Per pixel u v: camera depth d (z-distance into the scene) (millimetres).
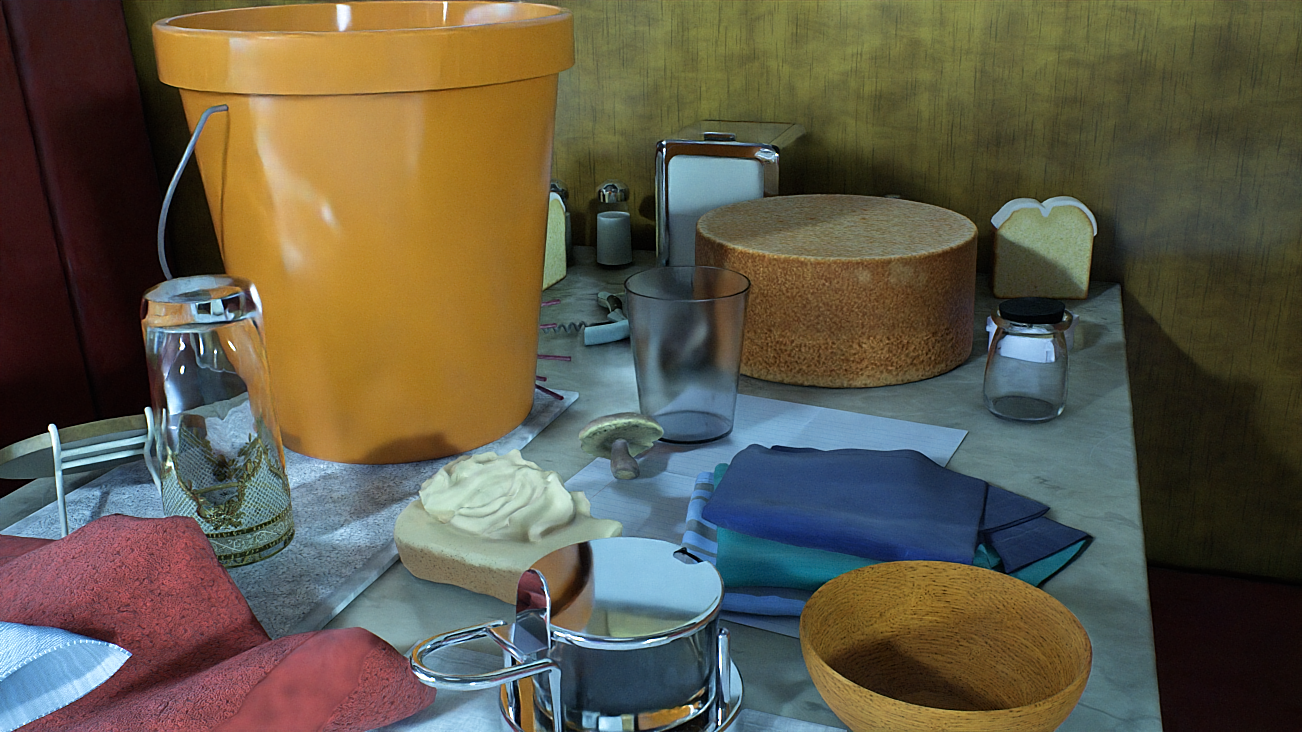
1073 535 710
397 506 763
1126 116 1162
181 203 1524
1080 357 1010
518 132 772
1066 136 1184
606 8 1283
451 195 751
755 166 1131
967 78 1195
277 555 706
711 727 533
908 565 587
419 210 746
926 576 588
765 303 949
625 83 1302
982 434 865
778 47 1241
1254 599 1203
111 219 1435
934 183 1236
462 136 741
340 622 647
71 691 529
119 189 1445
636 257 1321
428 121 726
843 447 846
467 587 664
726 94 1272
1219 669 1094
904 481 738
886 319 935
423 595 671
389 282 759
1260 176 1143
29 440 711
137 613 576
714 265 983
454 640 519
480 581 657
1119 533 726
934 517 697
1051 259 1146
